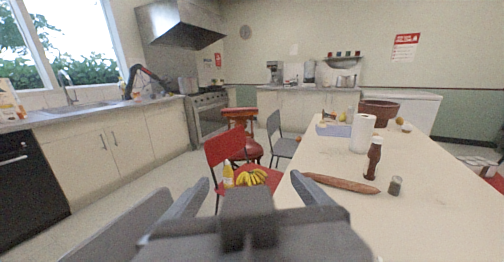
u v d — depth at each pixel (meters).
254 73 3.814
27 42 1.556
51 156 1.316
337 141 1.173
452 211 0.593
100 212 1.536
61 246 1.242
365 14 2.699
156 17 2.085
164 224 0.115
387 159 0.933
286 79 3.547
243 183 1.171
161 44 2.544
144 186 1.871
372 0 2.612
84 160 1.498
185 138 2.519
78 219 1.467
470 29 2.294
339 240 0.090
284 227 0.103
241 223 0.085
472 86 2.455
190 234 0.104
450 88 2.557
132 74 1.900
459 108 2.585
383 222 0.557
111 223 0.499
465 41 2.347
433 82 2.616
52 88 1.656
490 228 0.529
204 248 0.090
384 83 2.877
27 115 1.319
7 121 1.154
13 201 1.172
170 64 2.770
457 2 2.267
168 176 2.039
